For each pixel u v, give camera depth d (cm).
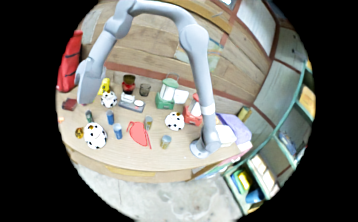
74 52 17.7
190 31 16.1
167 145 32.8
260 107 112.8
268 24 64.2
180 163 30.8
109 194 27.0
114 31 14.3
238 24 56.6
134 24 41.5
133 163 23.0
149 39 50.9
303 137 30.6
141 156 27.0
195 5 41.5
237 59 77.0
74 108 20.3
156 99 57.9
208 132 32.1
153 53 57.2
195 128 53.3
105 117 31.8
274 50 82.7
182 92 66.7
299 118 45.7
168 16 16.3
